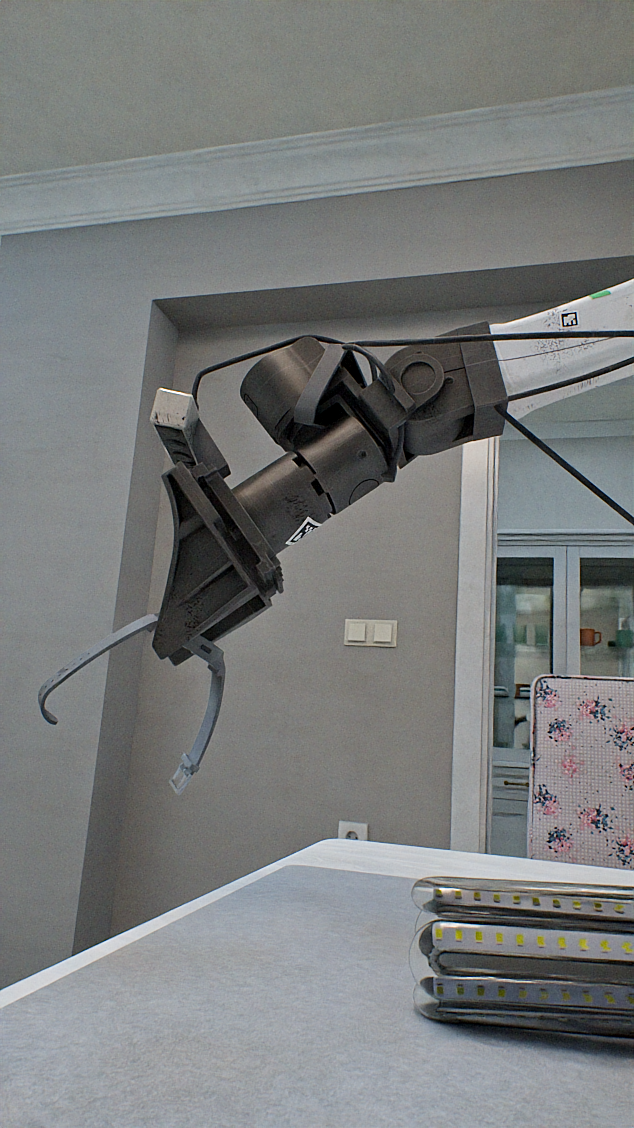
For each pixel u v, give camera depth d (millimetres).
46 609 2473
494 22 2034
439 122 2351
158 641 511
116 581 2429
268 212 2574
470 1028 294
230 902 473
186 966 344
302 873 584
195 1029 275
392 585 2414
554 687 1089
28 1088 225
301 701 2410
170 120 2433
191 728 2485
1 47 2218
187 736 2483
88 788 2306
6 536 2571
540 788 1052
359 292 2495
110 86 2322
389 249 2428
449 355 532
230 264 2570
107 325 2647
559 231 2294
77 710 2369
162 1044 260
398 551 2432
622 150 2277
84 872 2268
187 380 2766
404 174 2443
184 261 2620
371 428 585
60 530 2522
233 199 2598
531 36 2067
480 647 2291
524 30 2051
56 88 2345
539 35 2063
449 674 2311
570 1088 249
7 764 2392
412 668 2343
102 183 2682
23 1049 250
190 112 2396
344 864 654
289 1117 218
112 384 2591
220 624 568
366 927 435
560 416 4151
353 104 2322
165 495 2690
